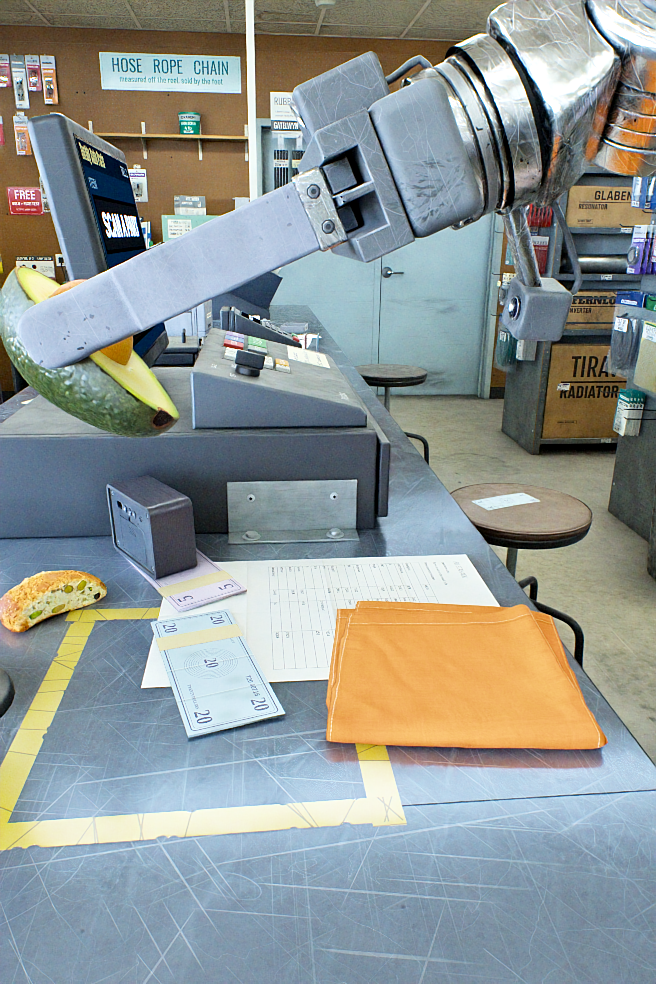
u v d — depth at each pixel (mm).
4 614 597
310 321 2727
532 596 1991
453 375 6231
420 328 6071
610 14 270
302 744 470
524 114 276
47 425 787
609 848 393
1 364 5739
